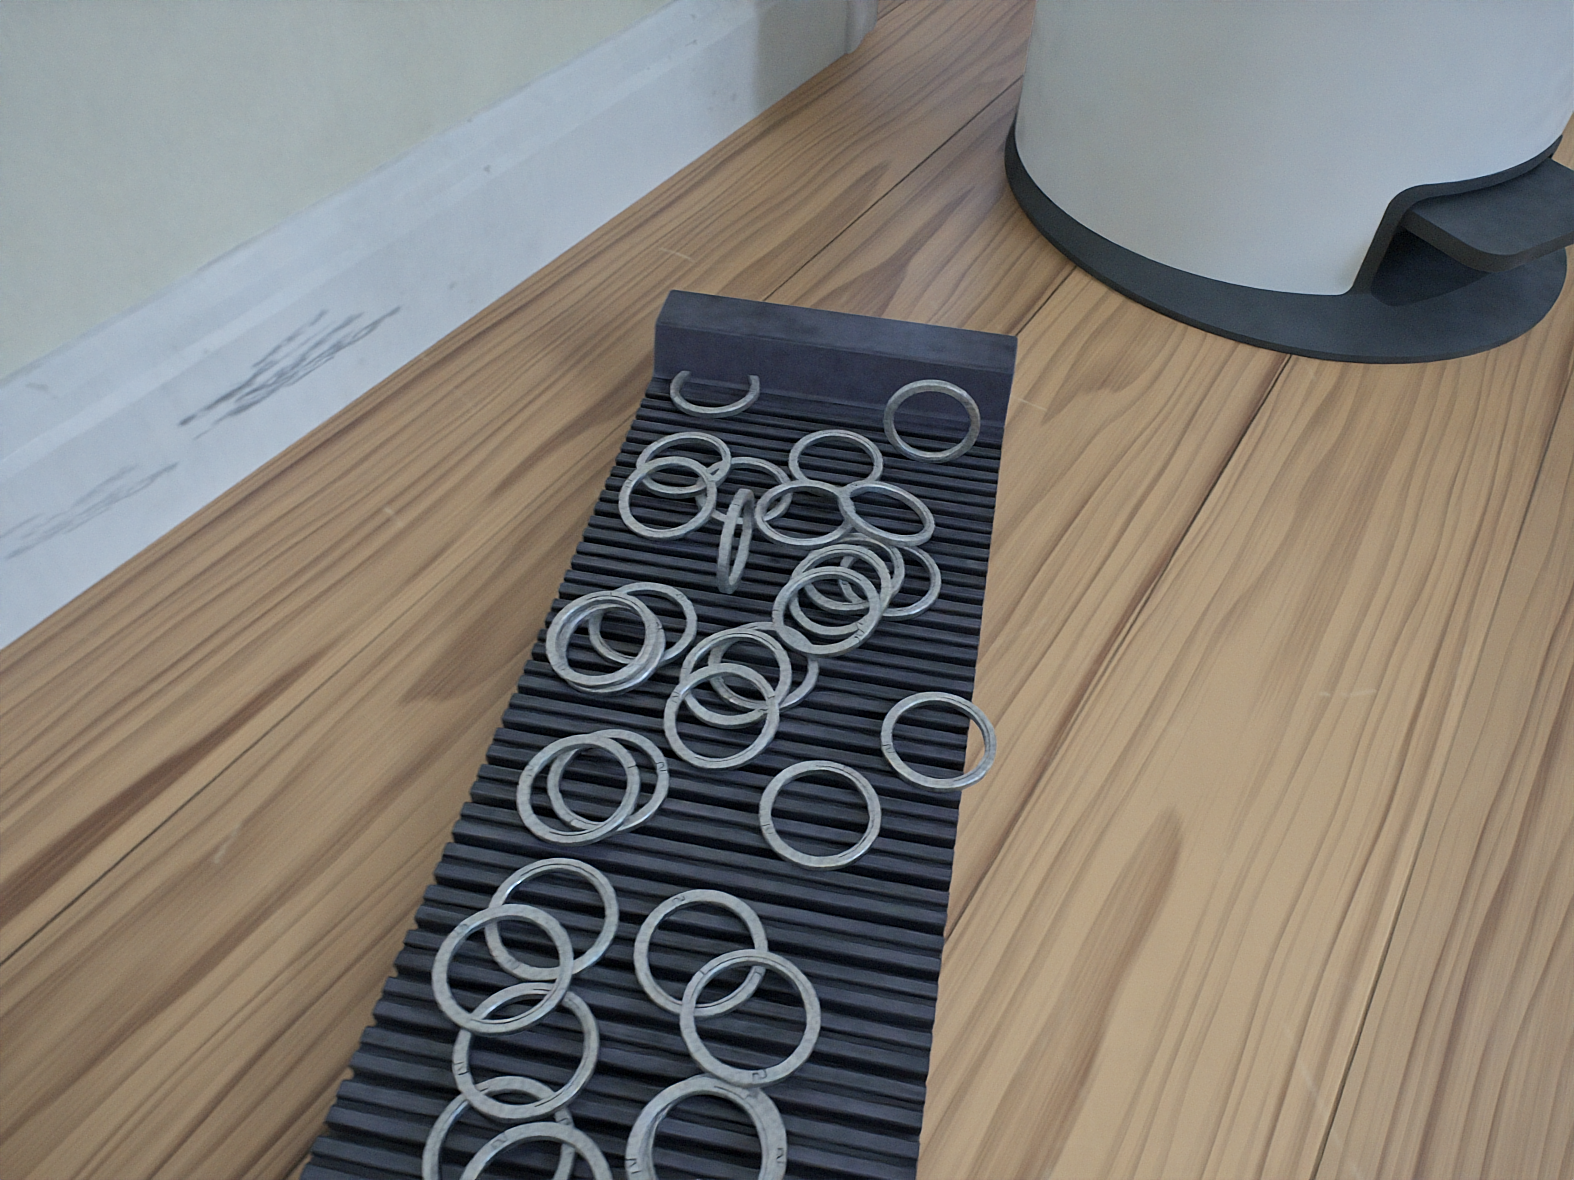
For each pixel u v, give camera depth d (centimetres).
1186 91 59.1
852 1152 33.9
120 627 48.8
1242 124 58.5
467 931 37.0
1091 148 65.1
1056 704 47.5
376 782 44.3
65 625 48.8
